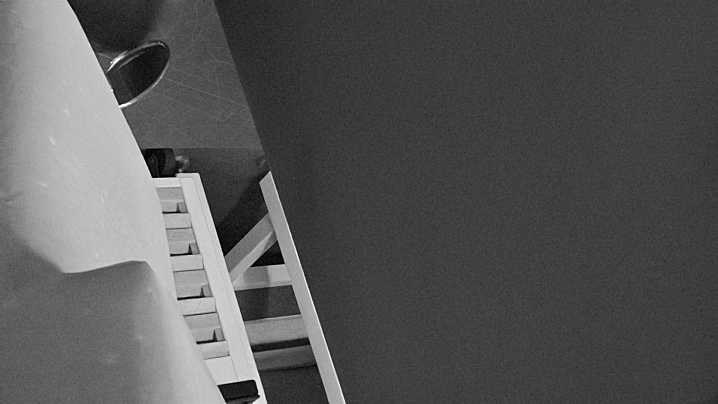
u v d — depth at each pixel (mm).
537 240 341
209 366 2320
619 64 305
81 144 51
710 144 284
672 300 298
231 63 619
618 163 309
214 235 2595
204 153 2684
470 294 370
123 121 63
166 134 668
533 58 335
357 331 423
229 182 2874
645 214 303
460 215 372
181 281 2384
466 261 371
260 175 2895
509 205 351
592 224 320
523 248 347
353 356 428
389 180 402
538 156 337
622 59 304
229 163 2775
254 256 2900
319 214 438
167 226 2434
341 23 421
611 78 308
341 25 421
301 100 442
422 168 387
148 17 555
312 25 434
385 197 405
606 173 313
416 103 387
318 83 432
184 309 2356
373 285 413
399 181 398
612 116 309
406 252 397
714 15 280
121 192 55
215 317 2385
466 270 371
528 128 340
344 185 422
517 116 344
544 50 331
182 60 600
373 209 410
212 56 606
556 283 336
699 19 284
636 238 306
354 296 422
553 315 338
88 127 53
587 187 320
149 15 554
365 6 408
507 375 358
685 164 291
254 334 3581
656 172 299
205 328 2361
